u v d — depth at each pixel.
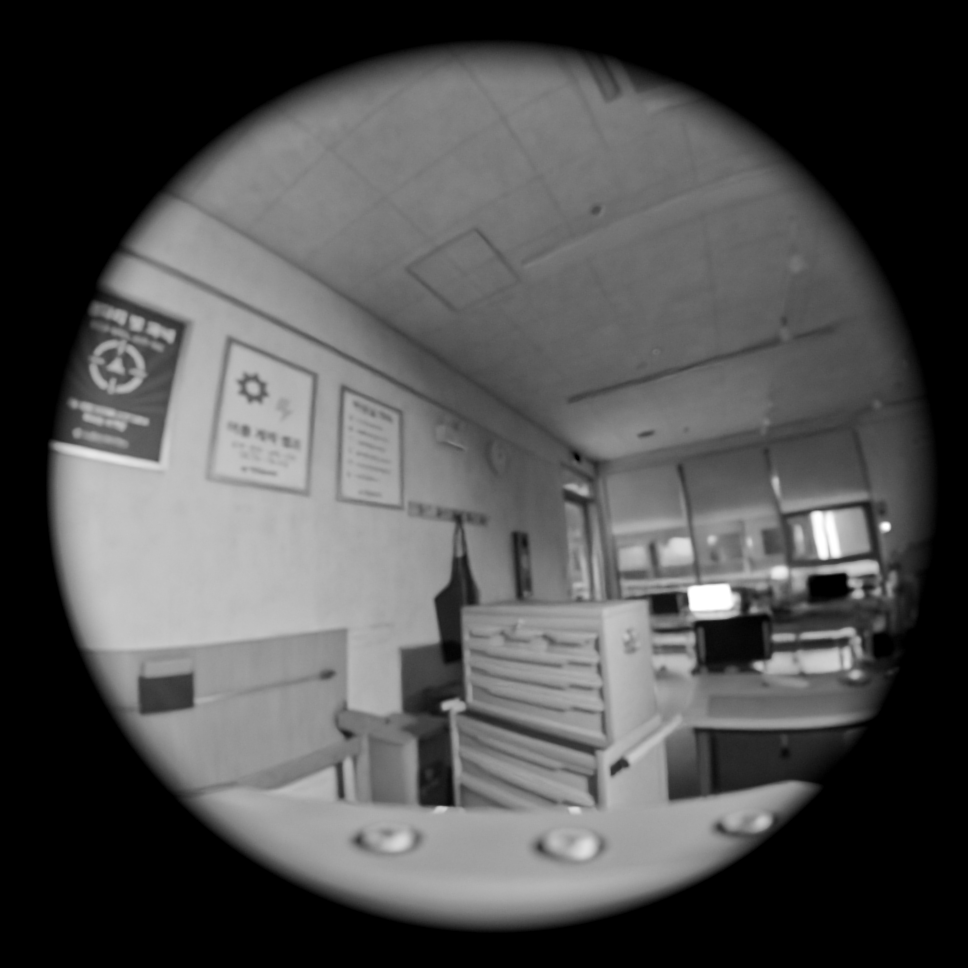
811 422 4.507
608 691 0.968
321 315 1.987
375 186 1.502
